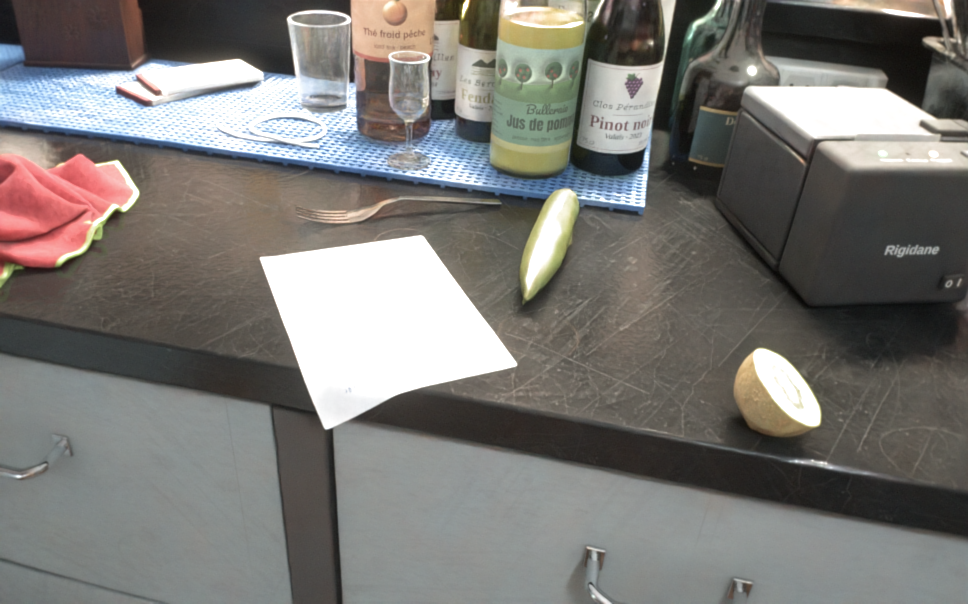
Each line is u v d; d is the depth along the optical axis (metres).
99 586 0.829
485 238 0.728
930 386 0.566
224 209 0.753
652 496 0.579
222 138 0.880
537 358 0.573
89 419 0.679
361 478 0.641
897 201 0.591
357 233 0.725
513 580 0.665
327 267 0.668
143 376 0.591
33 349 0.603
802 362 0.584
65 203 0.681
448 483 0.621
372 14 0.805
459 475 0.614
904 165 0.581
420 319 0.608
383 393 0.537
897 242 0.612
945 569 0.553
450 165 0.846
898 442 0.514
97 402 0.665
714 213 0.792
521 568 0.655
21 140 0.874
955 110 0.791
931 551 0.547
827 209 0.606
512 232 0.740
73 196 0.706
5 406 0.697
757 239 0.714
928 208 0.598
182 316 0.599
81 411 0.676
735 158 0.751
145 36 1.155
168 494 0.710
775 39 0.965
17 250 0.643
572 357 0.576
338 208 0.766
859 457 0.501
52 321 0.587
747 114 0.729
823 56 0.962
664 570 0.617
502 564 0.658
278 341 0.577
